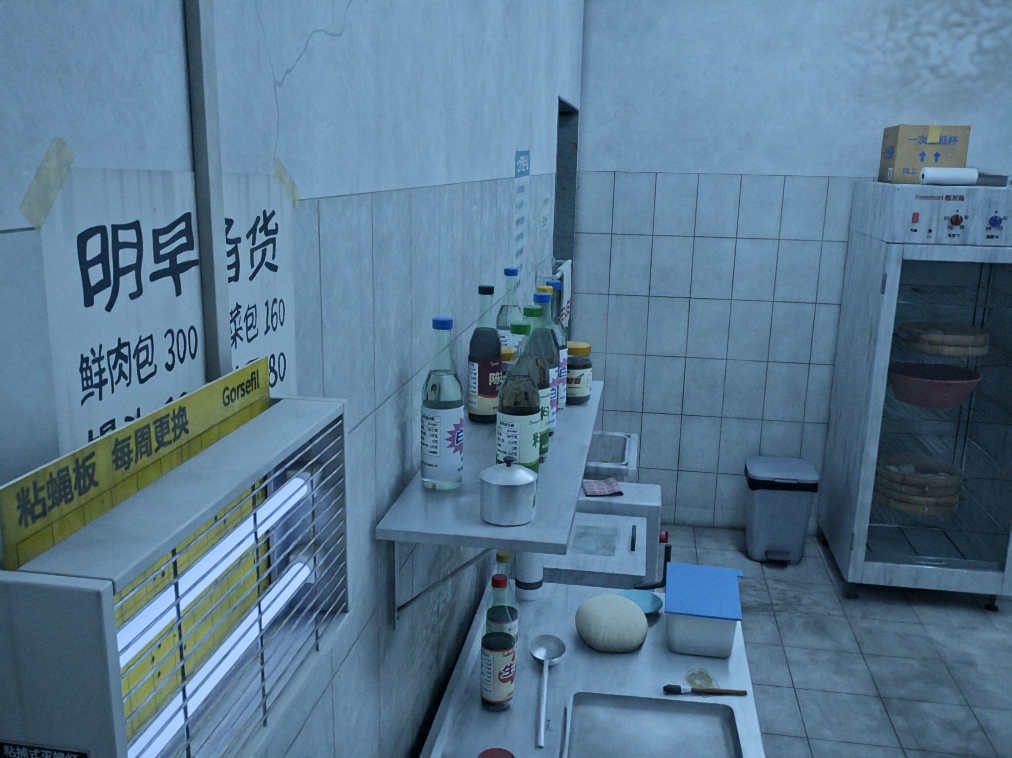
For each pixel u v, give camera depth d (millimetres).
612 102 4344
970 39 4046
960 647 3624
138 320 665
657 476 4748
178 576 532
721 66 4231
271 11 862
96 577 463
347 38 1075
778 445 4610
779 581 4165
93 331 612
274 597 681
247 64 818
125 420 656
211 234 744
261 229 867
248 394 760
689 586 2084
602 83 4330
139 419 597
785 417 4571
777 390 4545
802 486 4206
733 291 4464
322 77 1002
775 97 4227
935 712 3187
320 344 1044
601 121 4372
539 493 1423
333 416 777
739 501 4711
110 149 620
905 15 4063
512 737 1699
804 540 4315
